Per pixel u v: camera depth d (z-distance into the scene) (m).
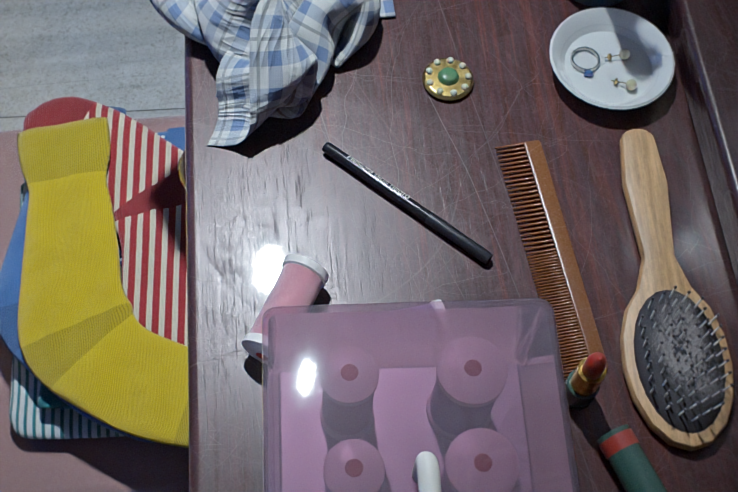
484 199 0.705
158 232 0.935
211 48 0.723
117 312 0.888
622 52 0.750
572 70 0.749
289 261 0.650
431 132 0.727
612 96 0.740
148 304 0.904
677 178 0.717
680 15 0.744
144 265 0.921
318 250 0.683
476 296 0.672
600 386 0.647
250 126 0.697
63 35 1.686
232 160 0.711
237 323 0.658
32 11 1.706
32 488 0.892
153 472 0.901
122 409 0.856
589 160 0.721
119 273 0.908
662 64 0.747
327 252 0.682
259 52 0.683
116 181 0.955
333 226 0.691
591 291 0.676
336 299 0.667
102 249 0.914
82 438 0.913
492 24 0.772
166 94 1.642
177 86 1.649
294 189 0.703
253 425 0.628
